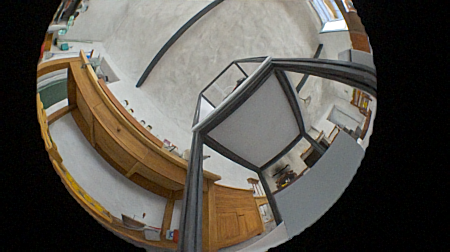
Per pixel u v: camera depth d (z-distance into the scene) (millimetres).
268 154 640
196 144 411
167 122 1995
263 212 882
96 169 340
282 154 609
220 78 2376
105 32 1524
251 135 570
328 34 1103
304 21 1662
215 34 2048
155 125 1657
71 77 320
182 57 2159
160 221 315
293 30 1963
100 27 1238
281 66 371
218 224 320
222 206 560
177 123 2218
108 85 1259
